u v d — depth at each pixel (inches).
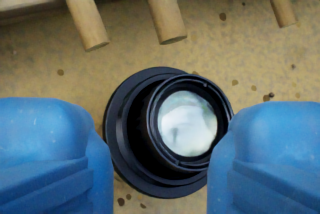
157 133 9.16
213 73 12.32
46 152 3.47
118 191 11.18
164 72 10.13
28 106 3.58
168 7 10.11
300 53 13.22
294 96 12.97
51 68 11.12
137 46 11.82
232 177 3.60
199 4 12.49
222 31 12.57
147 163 9.48
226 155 3.72
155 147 8.95
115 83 11.53
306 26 13.42
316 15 13.58
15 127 3.53
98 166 3.73
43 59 11.09
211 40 12.44
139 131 9.21
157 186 9.74
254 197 3.24
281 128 3.49
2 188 2.66
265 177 3.17
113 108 9.69
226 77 12.42
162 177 9.55
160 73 10.10
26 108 3.57
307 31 13.40
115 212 11.09
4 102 3.64
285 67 13.01
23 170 3.11
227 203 3.70
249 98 12.54
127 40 11.77
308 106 3.61
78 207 3.53
